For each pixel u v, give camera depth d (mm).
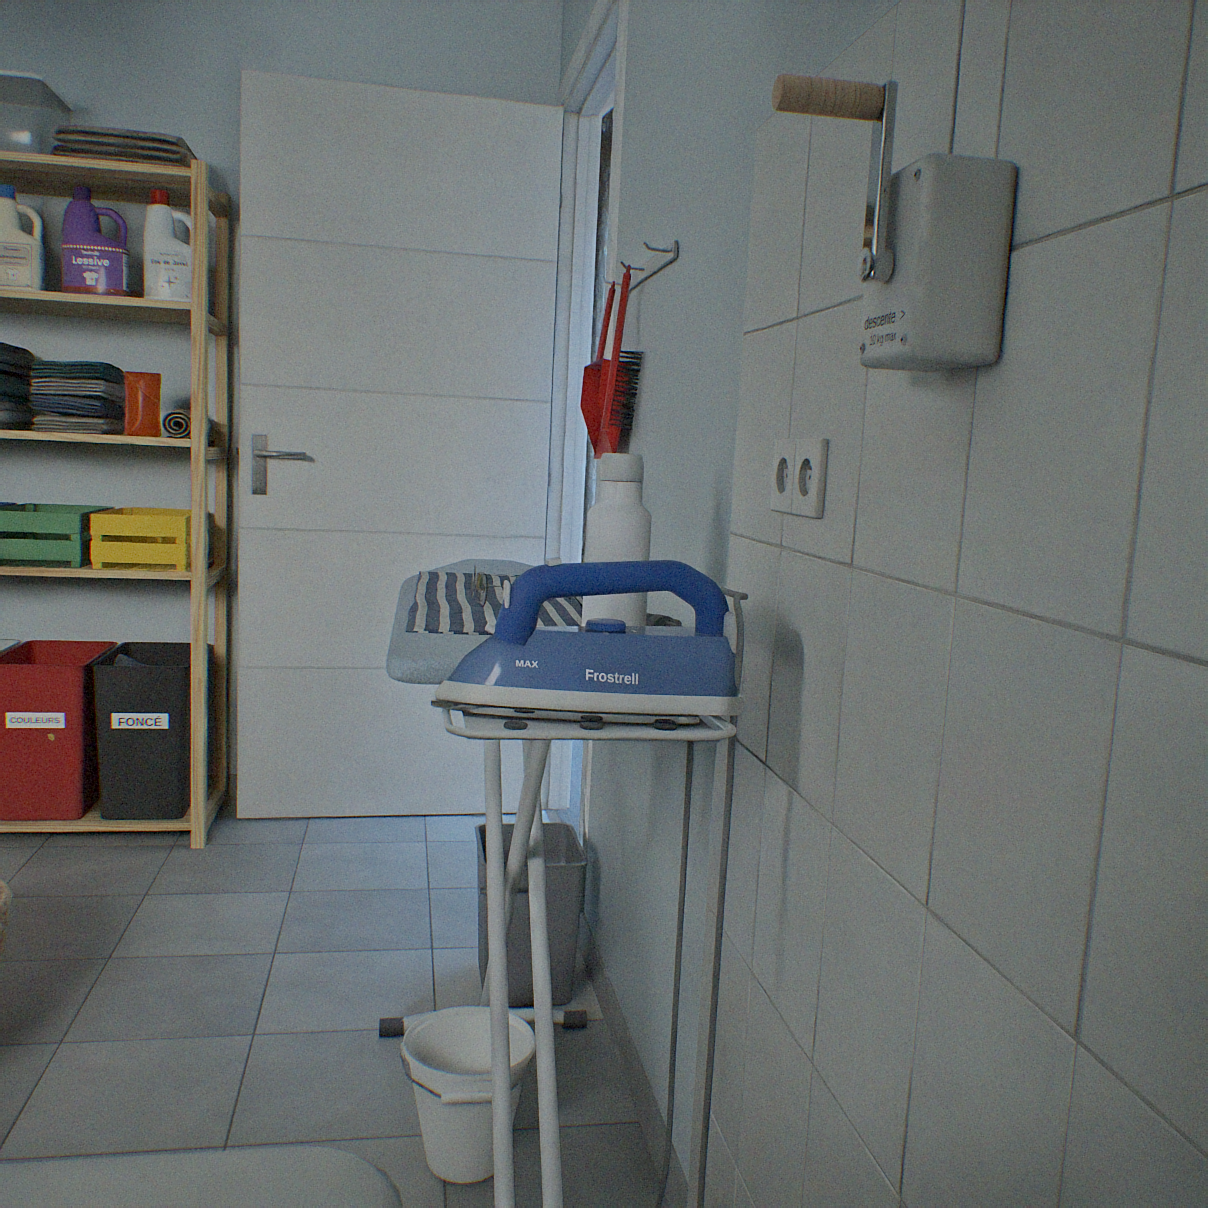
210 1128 1759
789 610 1200
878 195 789
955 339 772
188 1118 1782
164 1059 1946
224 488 3168
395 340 3073
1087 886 672
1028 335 751
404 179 3019
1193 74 598
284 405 3037
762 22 1358
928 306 765
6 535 2926
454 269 3079
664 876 1741
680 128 1761
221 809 3260
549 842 2384
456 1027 1772
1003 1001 761
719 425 1500
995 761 779
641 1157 1739
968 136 839
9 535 2948
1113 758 651
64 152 2710
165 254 2846
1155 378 623
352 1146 1731
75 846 2919
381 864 2895
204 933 2445
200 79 3063
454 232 3065
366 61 3129
